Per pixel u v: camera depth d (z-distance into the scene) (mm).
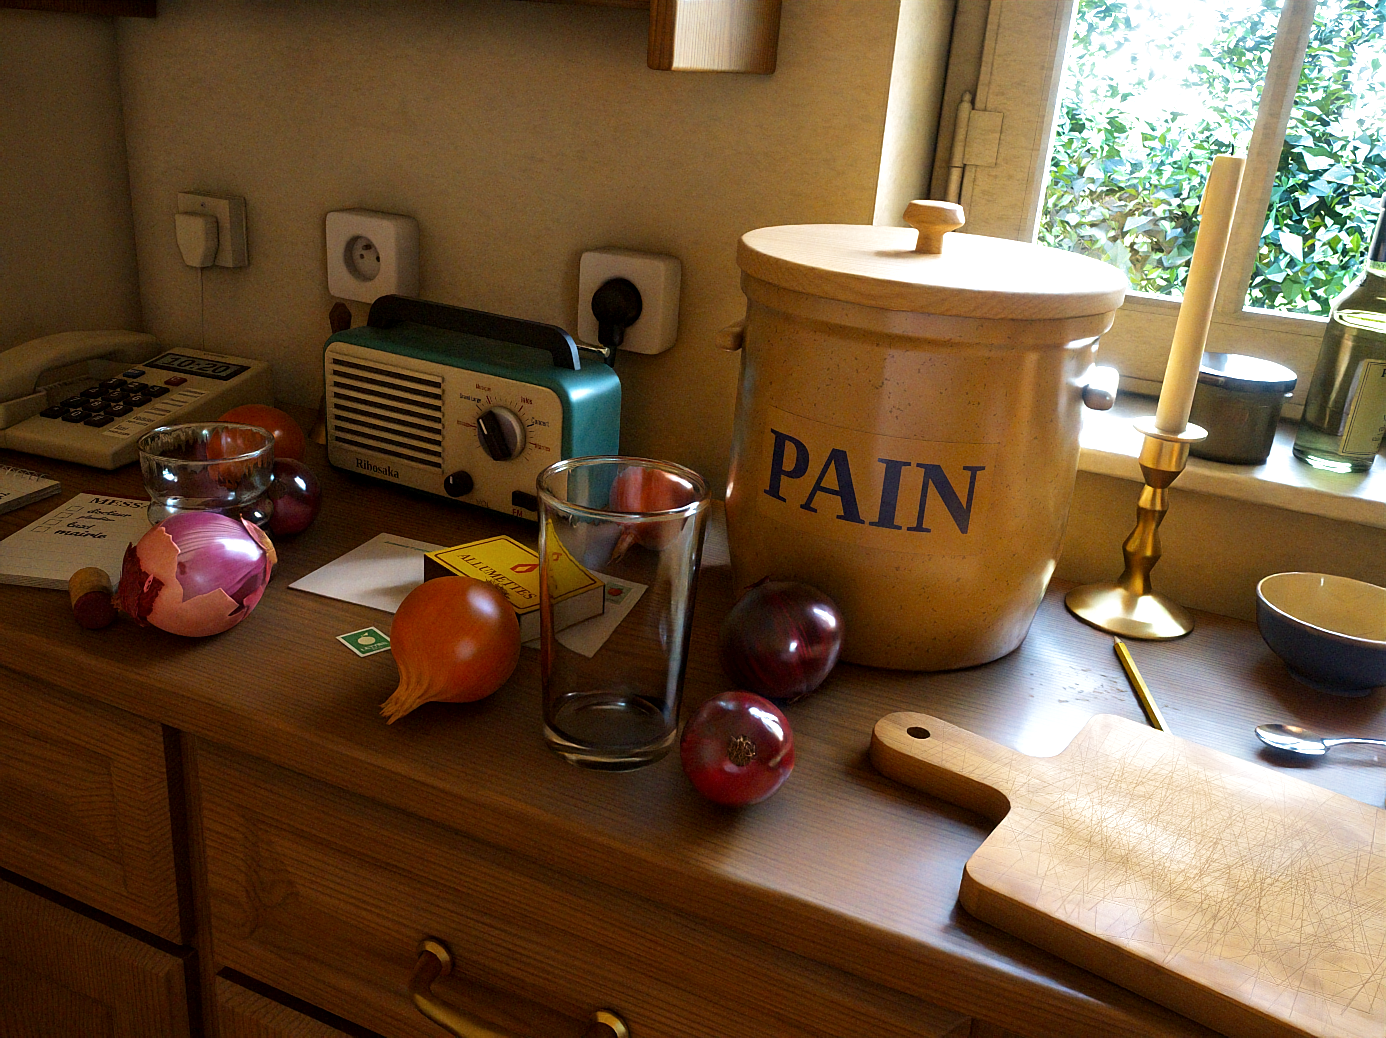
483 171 1089
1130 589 863
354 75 1114
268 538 754
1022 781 624
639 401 1093
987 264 741
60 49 1164
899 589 733
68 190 1203
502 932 667
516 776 629
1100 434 948
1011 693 754
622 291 1011
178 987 806
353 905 705
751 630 690
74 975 843
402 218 1122
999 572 740
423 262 1145
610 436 945
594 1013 642
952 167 1062
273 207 1198
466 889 657
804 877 570
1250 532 911
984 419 698
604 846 590
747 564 797
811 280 690
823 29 929
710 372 1056
